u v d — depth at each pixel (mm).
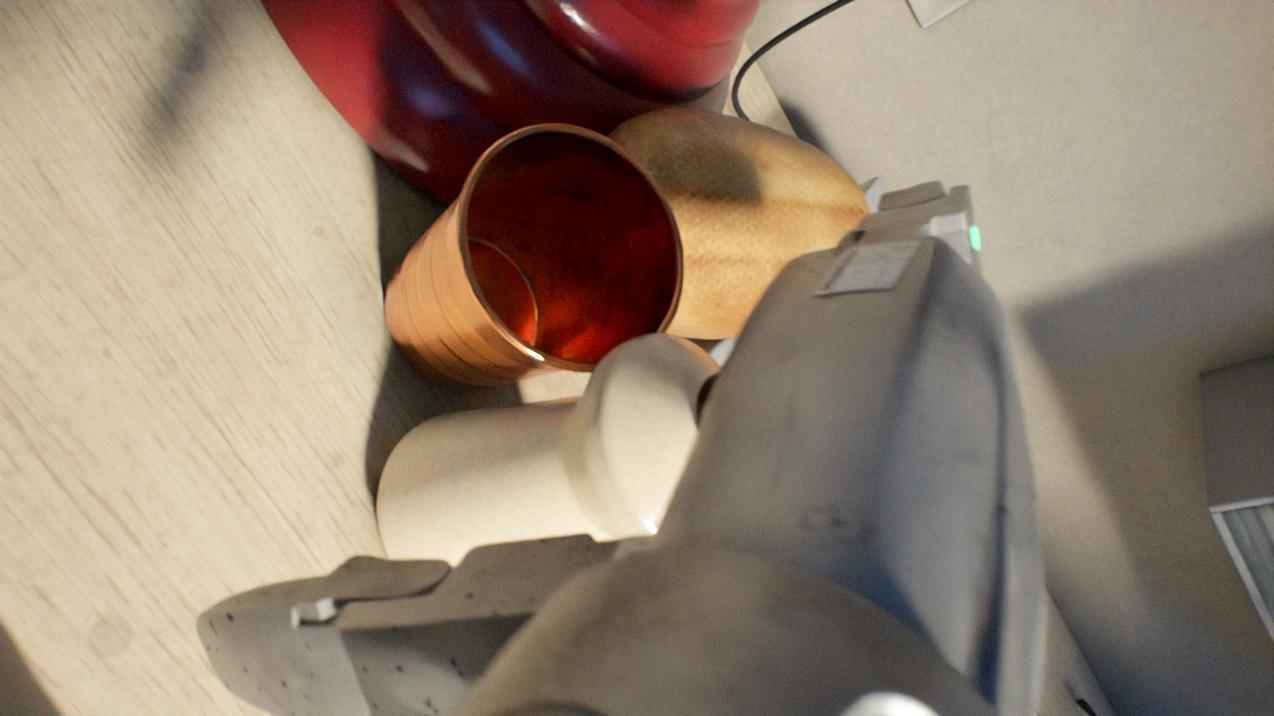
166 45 293
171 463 253
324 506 284
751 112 603
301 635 135
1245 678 699
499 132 348
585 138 270
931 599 87
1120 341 617
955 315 116
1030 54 557
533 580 122
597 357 284
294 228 308
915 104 606
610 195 294
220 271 283
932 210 169
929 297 114
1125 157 559
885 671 70
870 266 127
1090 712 679
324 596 133
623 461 217
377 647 122
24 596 218
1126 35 527
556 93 339
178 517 250
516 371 280
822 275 130
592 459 220
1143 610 714
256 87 314
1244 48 503
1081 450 672
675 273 281
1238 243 552
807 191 354
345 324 311
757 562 79
